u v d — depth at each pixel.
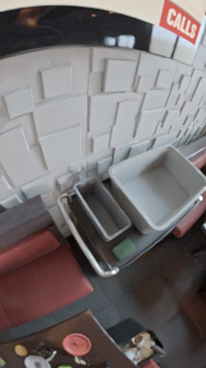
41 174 0.601
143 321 1.102
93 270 1.383
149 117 0.681
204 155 1.152
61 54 0.267
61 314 1.091
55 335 0.511
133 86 0.484
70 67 0.303
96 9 0.130
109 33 0.193
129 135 0.741
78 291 0.892
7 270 0.750
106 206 0.715
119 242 0.662
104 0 0.112
